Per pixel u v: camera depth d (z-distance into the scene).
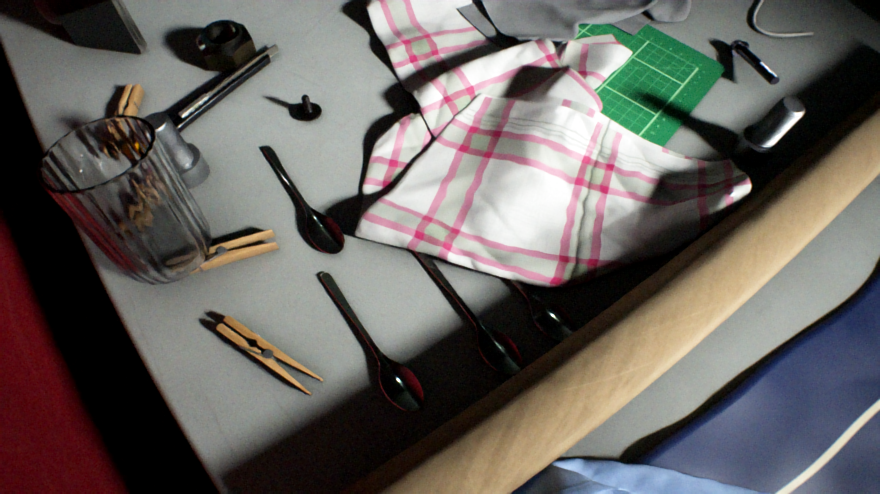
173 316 0.329
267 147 0.389
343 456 0.295
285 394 0.310
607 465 0.289
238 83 0.415
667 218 0.355
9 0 0.471
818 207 0.327
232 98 0.413
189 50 0.437
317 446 0.297
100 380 0.454
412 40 0.433
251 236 0.347
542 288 0.347
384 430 0.303
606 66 0.419
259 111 0.407
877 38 0.488
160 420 0.528
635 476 0.284
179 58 0.433
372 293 0.342
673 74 0.439
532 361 0.325
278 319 0.332
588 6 0.460
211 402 0.306
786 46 0.470
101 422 0.402
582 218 0.367
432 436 0.269
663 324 0.285
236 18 0.457
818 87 0.447
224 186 0.375
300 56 0.436
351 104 0.413
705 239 0.325
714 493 0.273
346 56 0.437
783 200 0.328
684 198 0.370
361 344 0.326
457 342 0.329
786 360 0.326
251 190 0.374
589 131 0.379
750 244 0.310
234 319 0.320
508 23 0.451
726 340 0.334
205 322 0.329
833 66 0.462
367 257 0.353
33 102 0.408
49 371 0.375
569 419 0.263
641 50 0.450
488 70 0.404
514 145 0.377
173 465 0.478
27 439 0.292
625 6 0.467
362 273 0.348
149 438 0.470
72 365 0.420
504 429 0.258
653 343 0.281
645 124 0.411
